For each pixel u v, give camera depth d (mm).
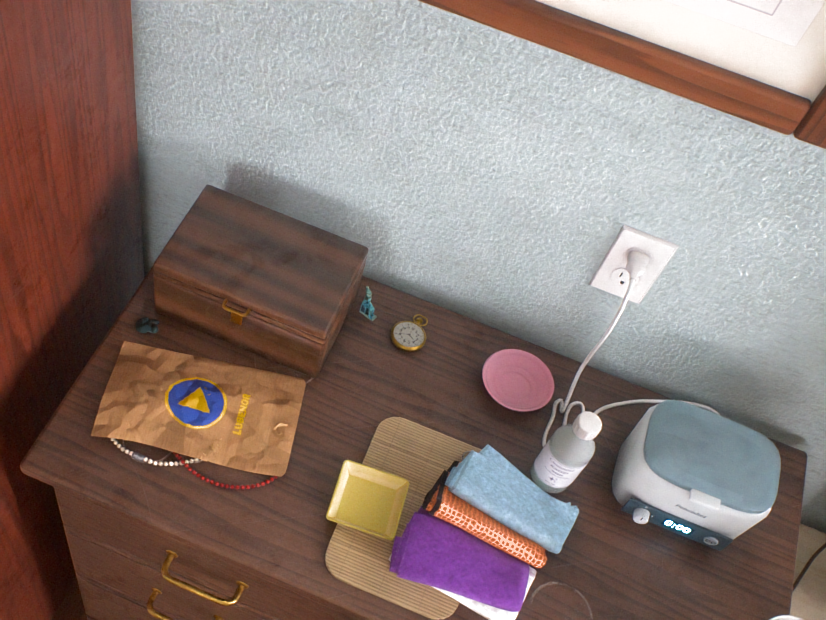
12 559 1490
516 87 1040
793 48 879
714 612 1136
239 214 1236
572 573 1139
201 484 1138
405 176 1205
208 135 1283
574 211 1145
